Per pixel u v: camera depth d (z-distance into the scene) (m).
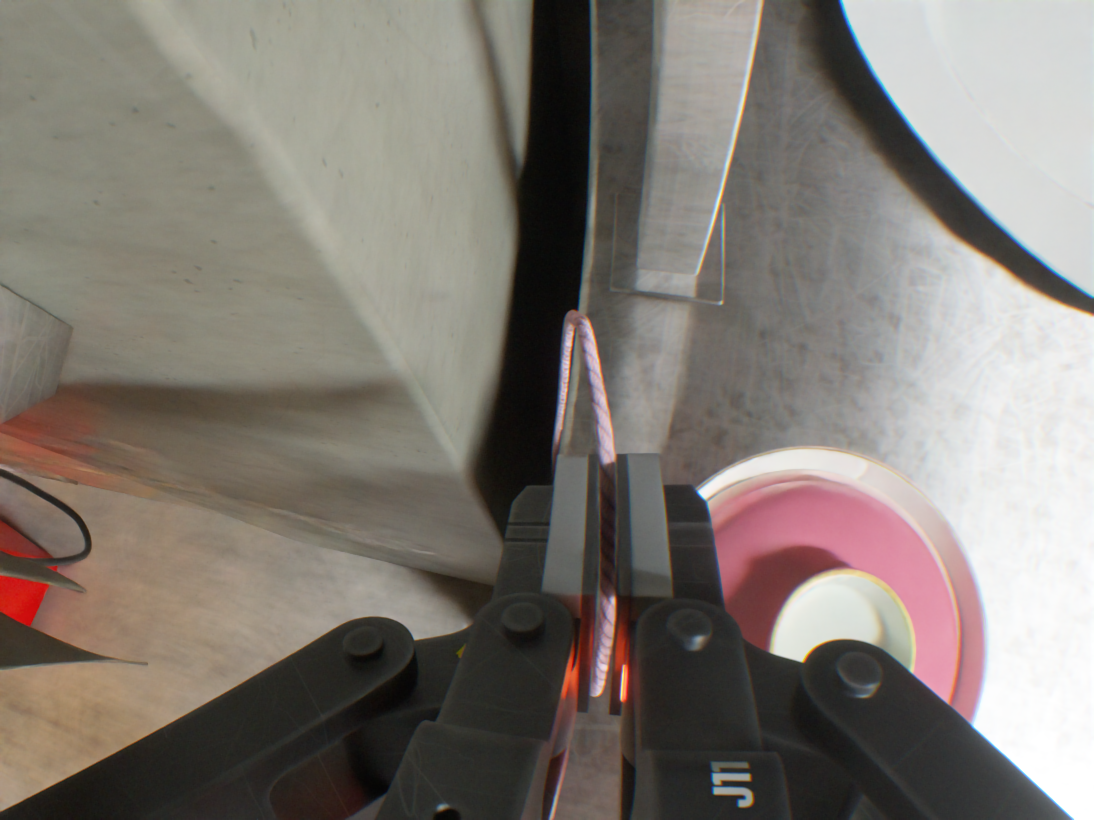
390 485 0.340
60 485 1.496
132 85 0.080
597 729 0.214
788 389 0.194
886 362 0.172
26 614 1.431
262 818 0.076
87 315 0.187
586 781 0.212
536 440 0.577
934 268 0.162
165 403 0.284
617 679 0.079
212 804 0.072
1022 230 0.127
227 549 1.260
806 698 0.050
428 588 1.059
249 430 0.296
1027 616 0.130
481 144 0.209
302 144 0.097
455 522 0.410
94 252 0.140
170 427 0.341
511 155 0.268
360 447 0.269
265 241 0.116
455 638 0.083
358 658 0.078
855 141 0.181
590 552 0.081
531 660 0.069
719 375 0.209
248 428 0.292
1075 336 0.124
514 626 0.072
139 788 0.074
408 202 0.145
